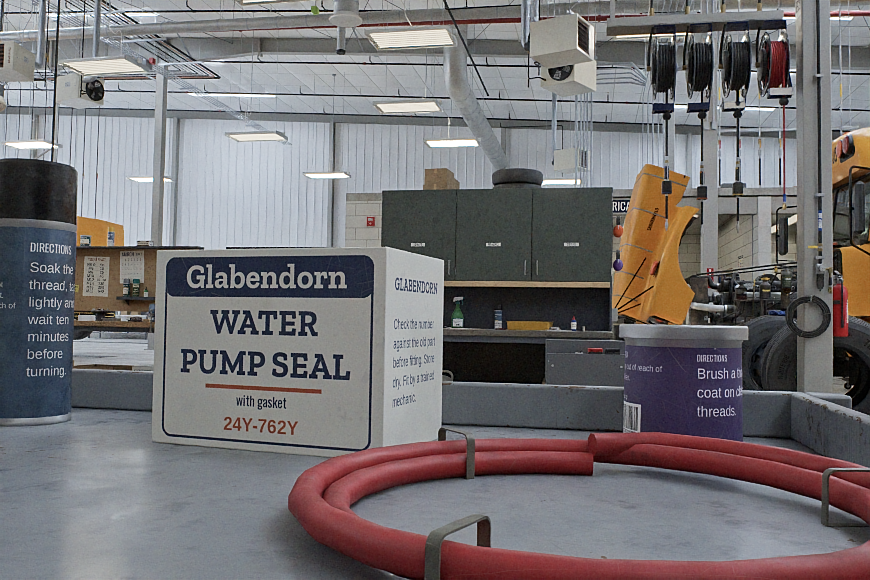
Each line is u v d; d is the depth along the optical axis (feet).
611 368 16.363
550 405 2.067
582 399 2.052
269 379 1.654
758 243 39.654
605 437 1.461
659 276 26.522
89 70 43.297
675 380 1.646
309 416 1.620
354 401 1.588
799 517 1.156
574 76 40.435
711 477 1.452
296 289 1.641
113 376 2.316
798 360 20.789
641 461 1.455
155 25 50.507
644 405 1.686
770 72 20.362
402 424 1.661
